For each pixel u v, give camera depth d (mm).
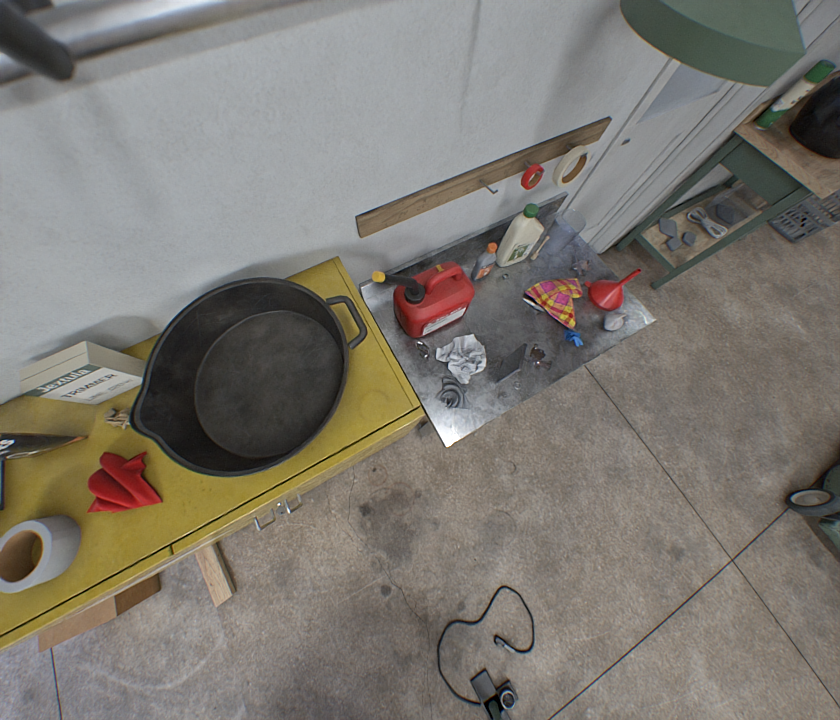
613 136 859
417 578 1403
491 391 841
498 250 953
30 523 462
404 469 1575
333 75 388
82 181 350
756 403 1722
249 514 559
